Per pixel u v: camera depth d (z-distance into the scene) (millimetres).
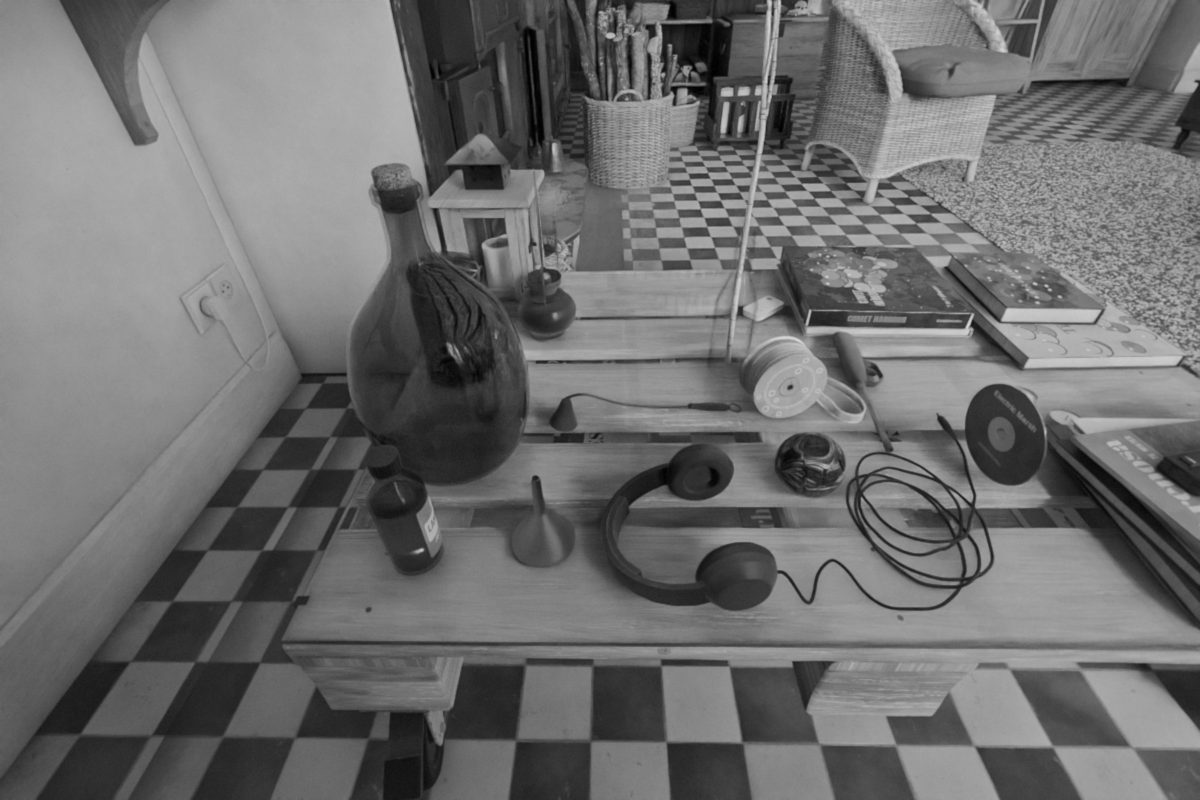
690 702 761
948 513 619
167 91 1000
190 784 698
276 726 750
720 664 802
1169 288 1637
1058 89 4084
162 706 774
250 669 812
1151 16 3815
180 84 1004
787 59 3858
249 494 1087
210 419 1086
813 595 542
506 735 734
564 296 911
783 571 517
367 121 1036
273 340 1292
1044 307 873
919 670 530
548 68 2839
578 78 4441
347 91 1006
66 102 815
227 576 940
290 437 1219
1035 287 926
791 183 2518
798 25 3734
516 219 907
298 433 1228
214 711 767
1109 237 1943
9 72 738
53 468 793
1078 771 686
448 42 1305
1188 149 2789
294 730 745
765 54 568
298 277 1240
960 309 881
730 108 2930
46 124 786
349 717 757
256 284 1246
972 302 951
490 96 1336
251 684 795
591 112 2372
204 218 1089
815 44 3800
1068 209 2161
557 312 889
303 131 1049
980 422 668
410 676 559
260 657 826
